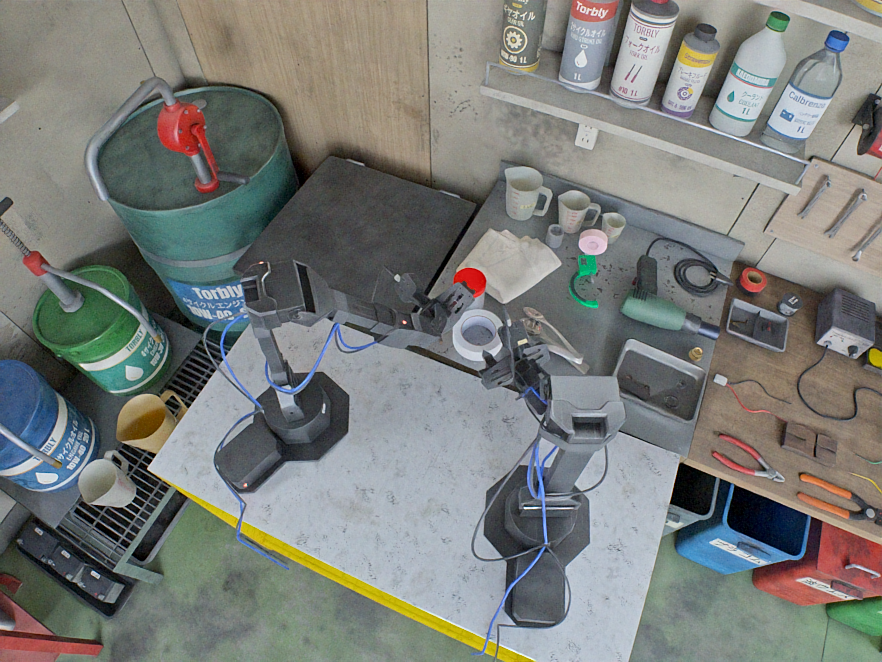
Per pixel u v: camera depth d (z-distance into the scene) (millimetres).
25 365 1448
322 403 1080
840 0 699
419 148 1606
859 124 983
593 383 705
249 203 1531
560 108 1063
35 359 1674
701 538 1611
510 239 1414
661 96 1091
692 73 964
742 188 1232
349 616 1713
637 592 969
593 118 1048
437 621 1575
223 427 1138
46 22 1299
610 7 940
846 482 1084
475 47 1258
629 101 1054
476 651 1660
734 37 982
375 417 1153
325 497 1063
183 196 1463
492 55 1256
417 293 1079
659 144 1026
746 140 942
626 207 1419
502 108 1365
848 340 1199
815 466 1105
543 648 922
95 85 1512
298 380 1107
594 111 1059
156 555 1801
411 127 1553
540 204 1499
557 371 1227
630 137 1043
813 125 944
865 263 1203
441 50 1305
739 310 1314
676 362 1220
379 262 1446
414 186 1596
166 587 1746
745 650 1642
